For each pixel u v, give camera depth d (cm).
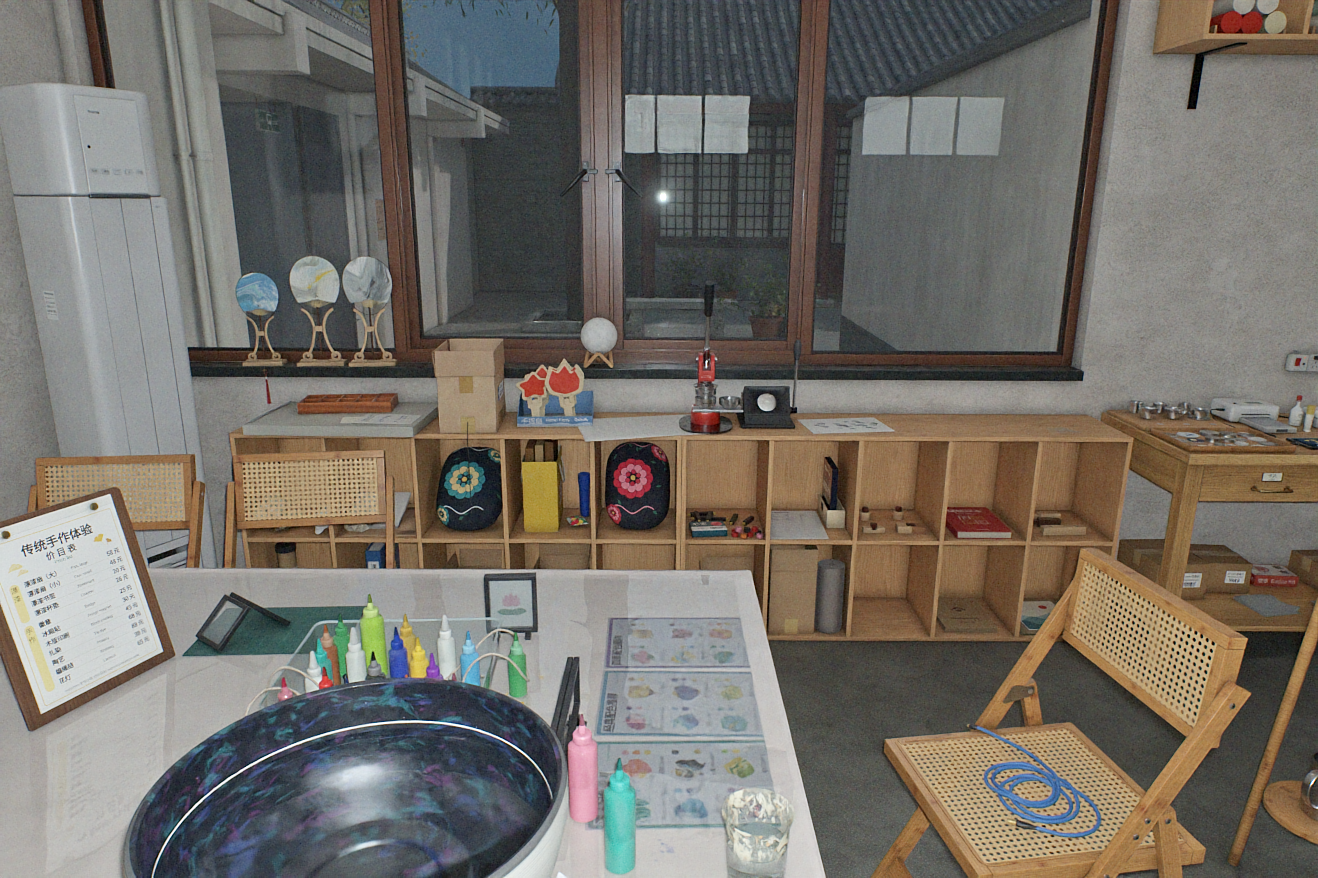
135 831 89.1
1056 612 191.5
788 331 346.1
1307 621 312.4
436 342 347.0
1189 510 297.1
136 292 287.4
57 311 280.1
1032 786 177.3
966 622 339.8
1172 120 316.6
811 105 322.6
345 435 306.9
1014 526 332.5
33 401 297.2
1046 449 348.3
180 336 302.5
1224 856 223.7
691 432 313.4
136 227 284.6
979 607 352.4
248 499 252.6
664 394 343.2
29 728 142.7
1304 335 337.4
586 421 321.7
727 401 321.2
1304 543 360.2
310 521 255.2
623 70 321.6
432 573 204.7
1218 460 287.7
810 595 329.8
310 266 332.0
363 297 334.9
